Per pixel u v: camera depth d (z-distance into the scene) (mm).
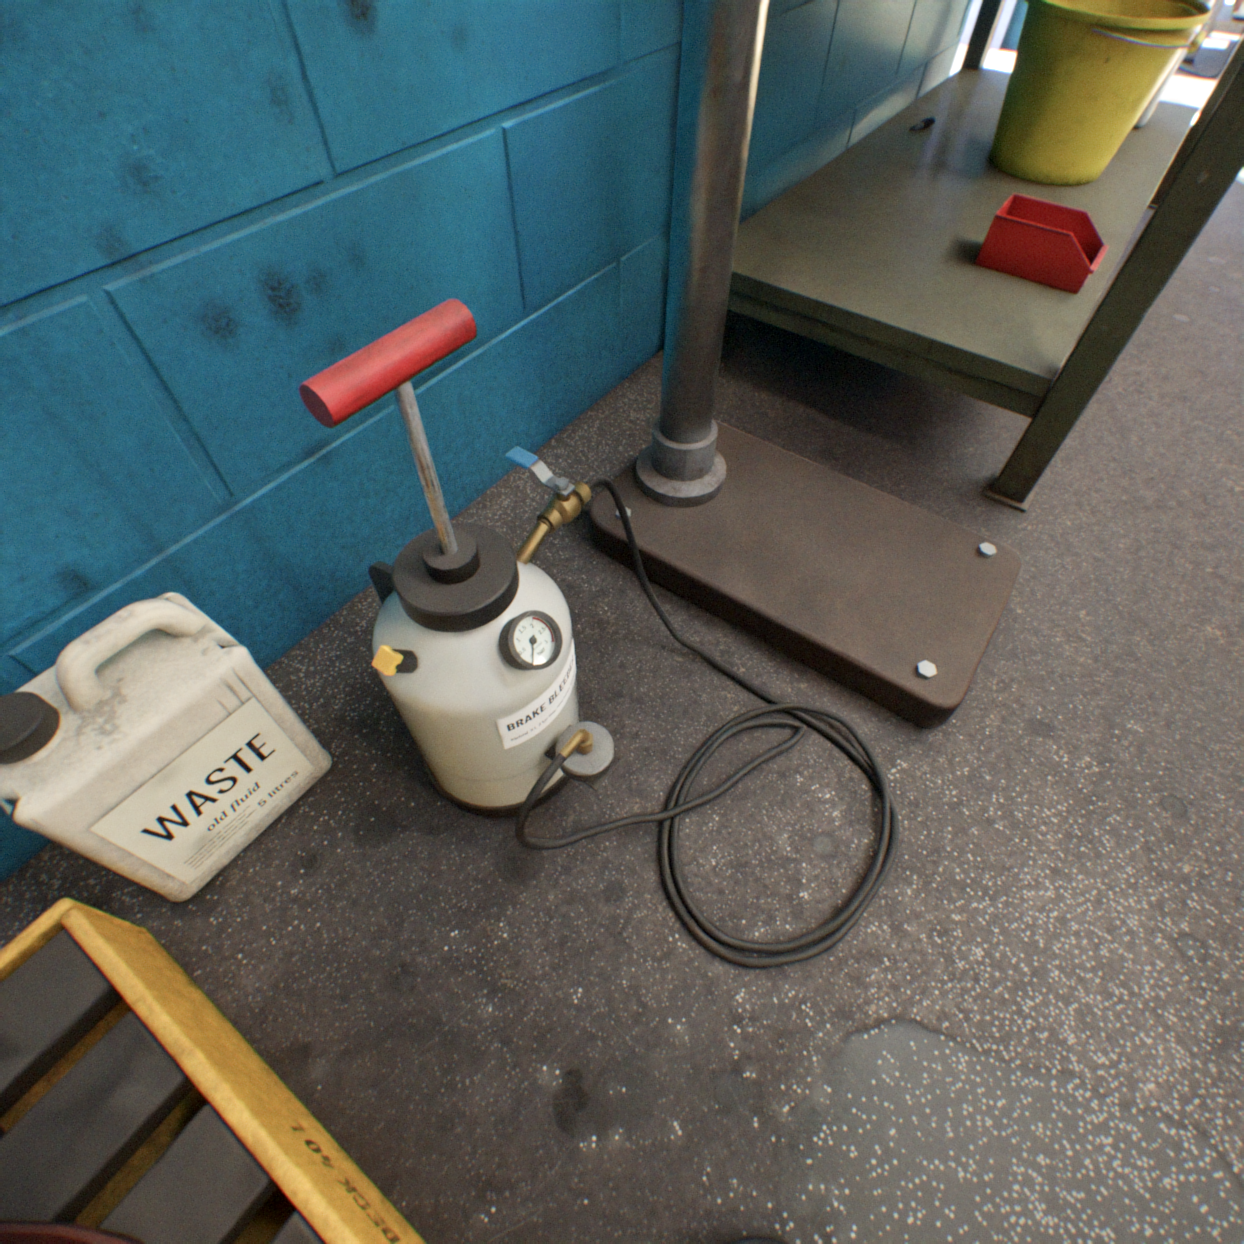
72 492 548
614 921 649
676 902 652
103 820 518
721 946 631
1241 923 657
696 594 870
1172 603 905
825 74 1287
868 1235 514
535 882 670
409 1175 532
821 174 1289
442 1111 557
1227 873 686
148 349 545
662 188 1023
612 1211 520
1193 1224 521
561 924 646
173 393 577
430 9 606
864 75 1434
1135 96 1150
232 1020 594
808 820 713
